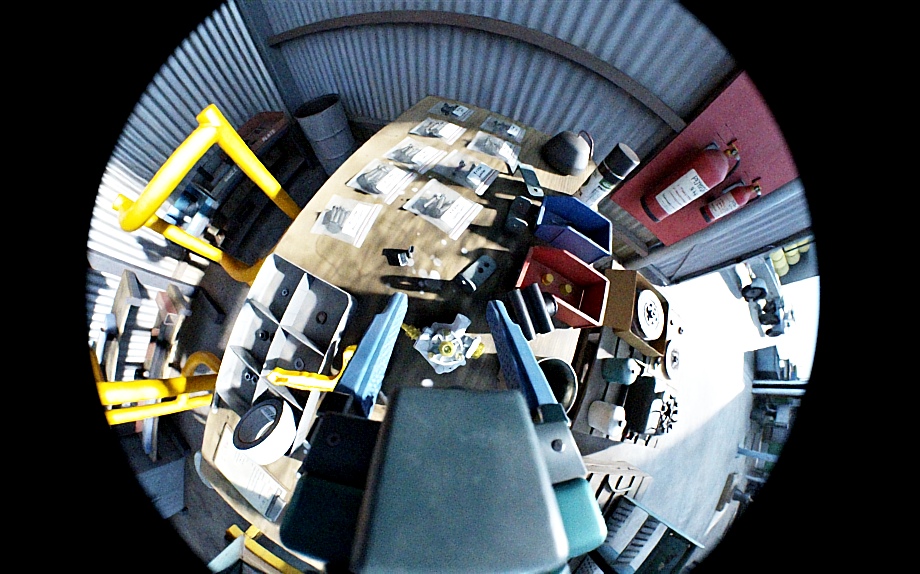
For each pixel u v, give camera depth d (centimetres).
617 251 143.3
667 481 89.4
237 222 106.5
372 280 34.6
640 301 89.4
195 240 55.3
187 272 87.9
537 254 36.1
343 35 58.1
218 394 23.4
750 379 132.2
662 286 144.6
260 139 79.7
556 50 43.3
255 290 29.0
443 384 31.2
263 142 83.1
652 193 67.2
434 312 34.2
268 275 31.4
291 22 42.5
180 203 60.0
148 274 47.3
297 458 24.1
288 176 120.9
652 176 67.1
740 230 54.7
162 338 51.9
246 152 40.9
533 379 8.0
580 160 41.3
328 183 39.7
